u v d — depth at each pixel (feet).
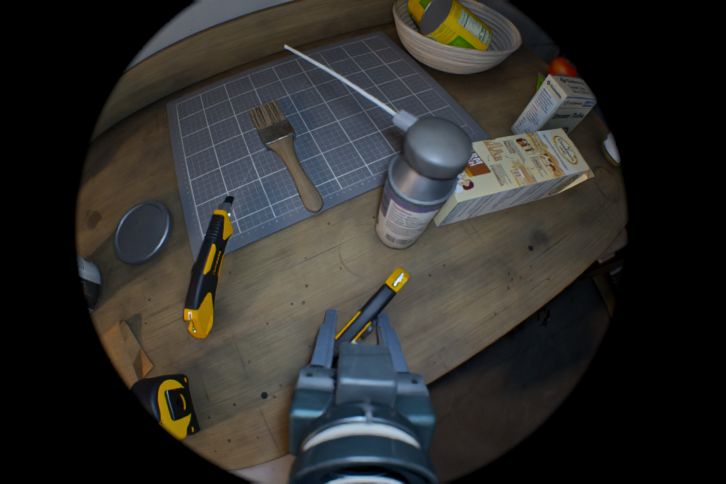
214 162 1.176
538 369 3.292
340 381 0.383
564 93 0.873
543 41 2.623
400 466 0.265
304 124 1.261
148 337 0.870
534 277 0.954
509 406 3.112
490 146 0.921
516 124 1.211
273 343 0.874
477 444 2.926
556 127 1.076
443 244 1.015
